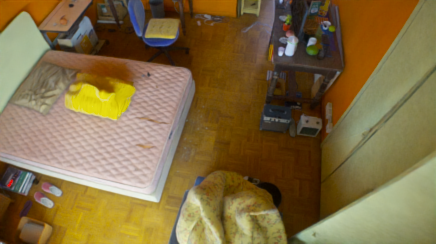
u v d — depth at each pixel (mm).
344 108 2320
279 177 2607
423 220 725
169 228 2339
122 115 2392
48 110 2400
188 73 2686
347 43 2535
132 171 2091
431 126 1060
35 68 2747
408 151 1206
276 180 2589
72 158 2151
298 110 3061
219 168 2660
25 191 2445
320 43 2592
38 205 2427
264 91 3220
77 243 2246
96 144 2221
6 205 2320
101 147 2209
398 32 1525
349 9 2619
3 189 2504
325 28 2691
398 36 1490
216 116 3014
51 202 2433
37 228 2206
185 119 2787
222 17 4048
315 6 2751
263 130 2912
